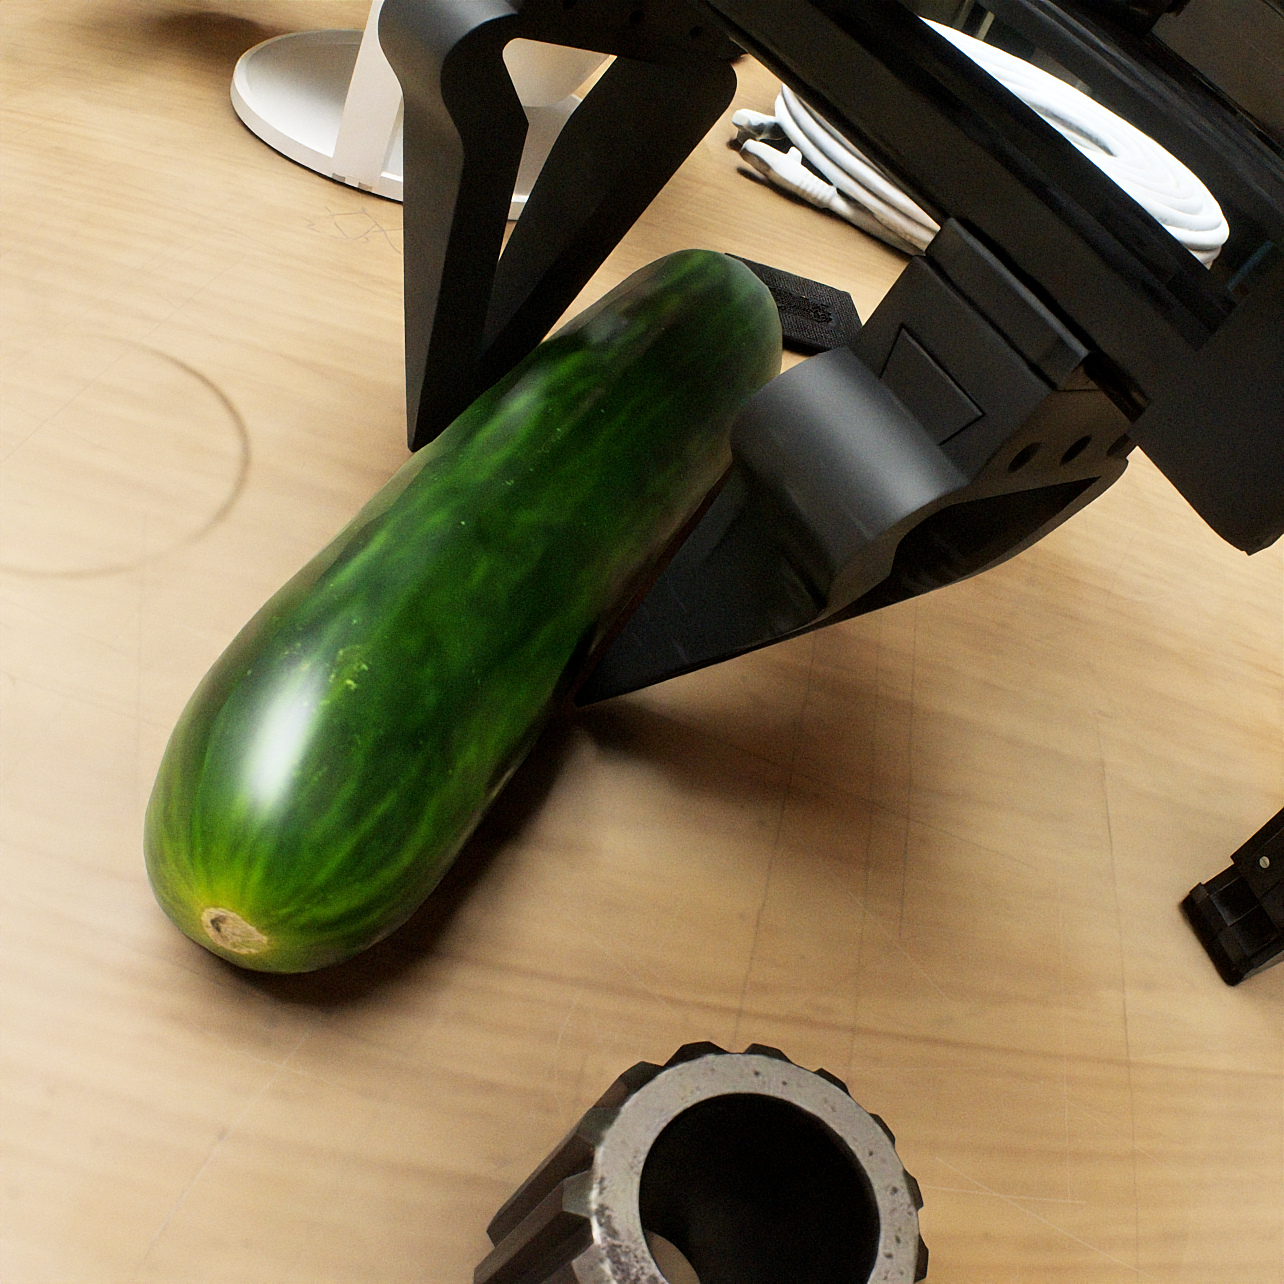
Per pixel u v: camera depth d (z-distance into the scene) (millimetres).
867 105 109
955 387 107
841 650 211
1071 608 250
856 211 364
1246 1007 182
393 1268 112
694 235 318
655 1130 97
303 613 122
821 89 115
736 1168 111
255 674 116
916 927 171
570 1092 135
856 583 118
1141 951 184
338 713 116
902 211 352
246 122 278
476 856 154
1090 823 202
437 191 161
